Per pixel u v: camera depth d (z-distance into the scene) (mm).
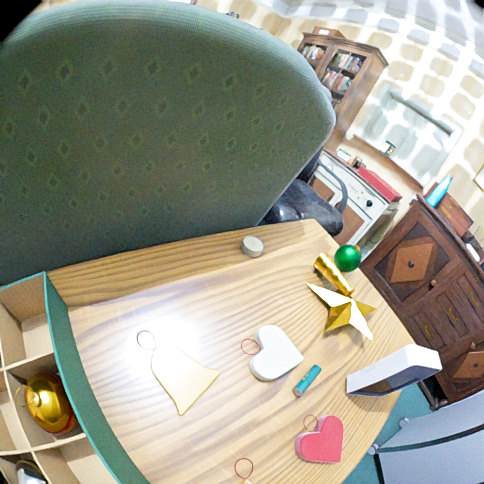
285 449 165
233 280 301
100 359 159
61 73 56
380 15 720
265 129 241
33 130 75
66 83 67
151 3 52
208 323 242
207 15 86
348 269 391
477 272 749
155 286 244
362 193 1312
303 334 283
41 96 58
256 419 183
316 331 295
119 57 80
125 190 215
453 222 905
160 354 188
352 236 1458
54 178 132
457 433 336
